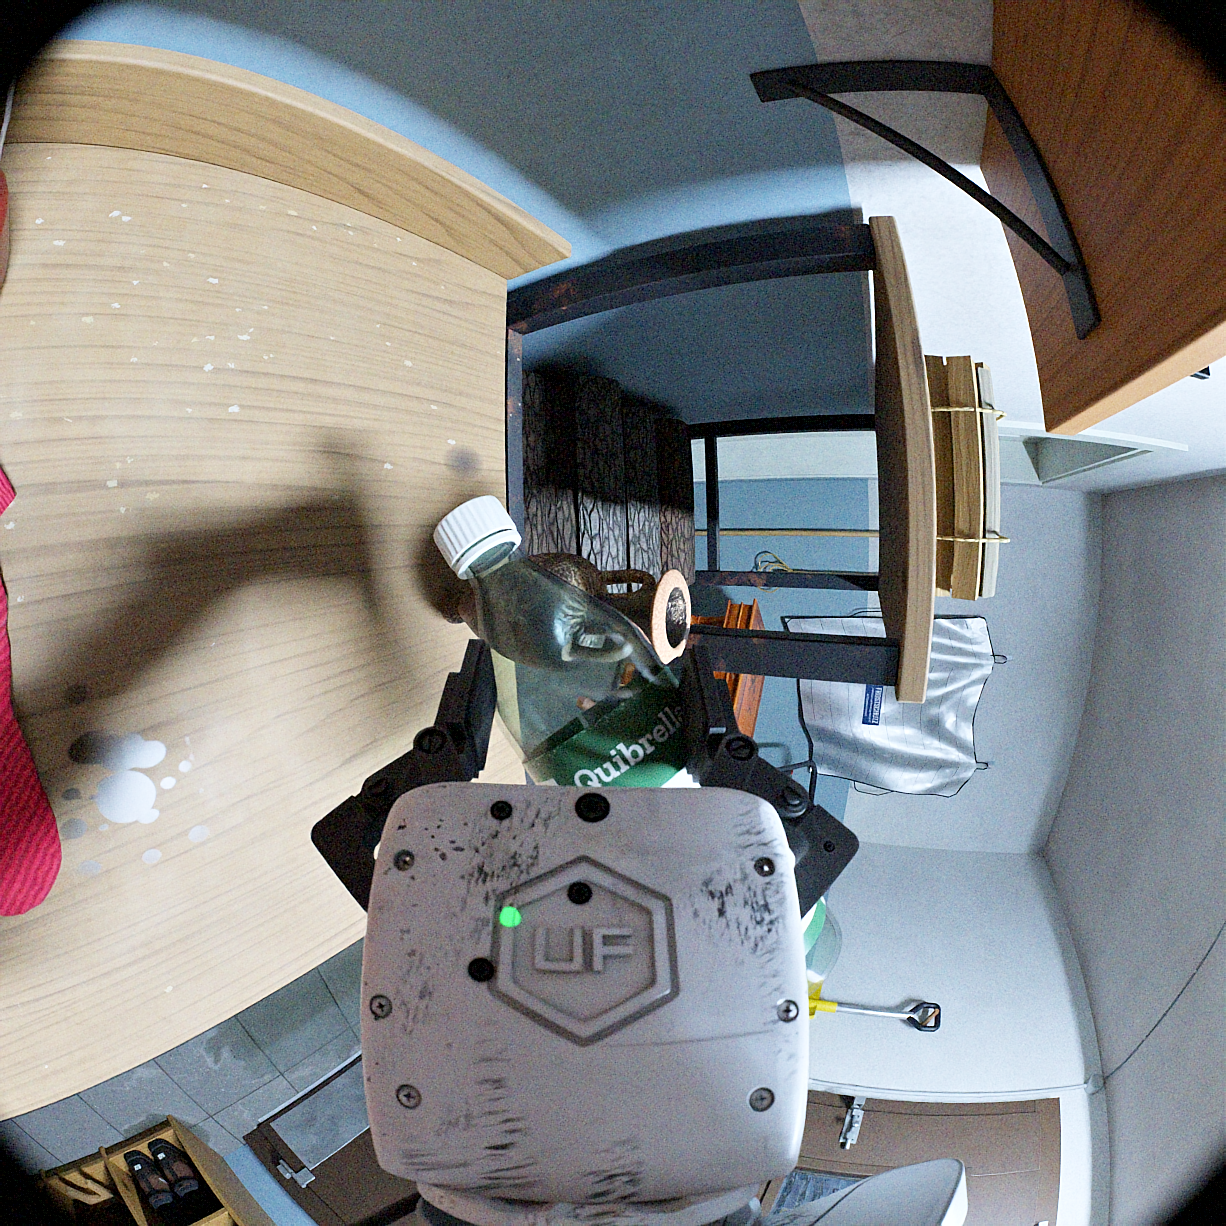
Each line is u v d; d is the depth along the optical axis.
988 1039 0.896
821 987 1.313
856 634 2.112
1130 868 0.919
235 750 0.209
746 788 0.140
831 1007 1.214
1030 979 1.062
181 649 0.182
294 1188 0.425
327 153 0.158
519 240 0.305
